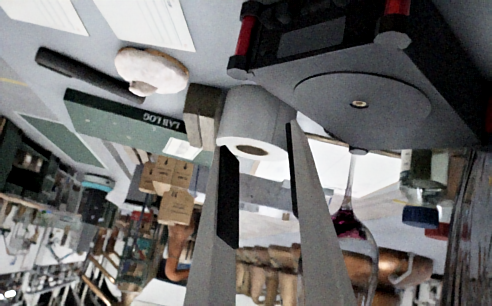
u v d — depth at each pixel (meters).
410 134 0.333
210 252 0.111
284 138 0.429
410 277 10.259
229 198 0.126
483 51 0.297
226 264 0.116
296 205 0.109
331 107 0.311
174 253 5.894
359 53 0.234
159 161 4.141
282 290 18.273
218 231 0.116
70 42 0.425
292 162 0.118
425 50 0.245
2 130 4.887
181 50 0.391
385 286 10.640
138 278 8.278
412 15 0.233
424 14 0.246
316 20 0.257
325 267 0.094
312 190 0.108
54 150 6.414
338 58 0.244
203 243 0.114
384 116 0.307
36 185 6.423
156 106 0.565
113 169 7.036
